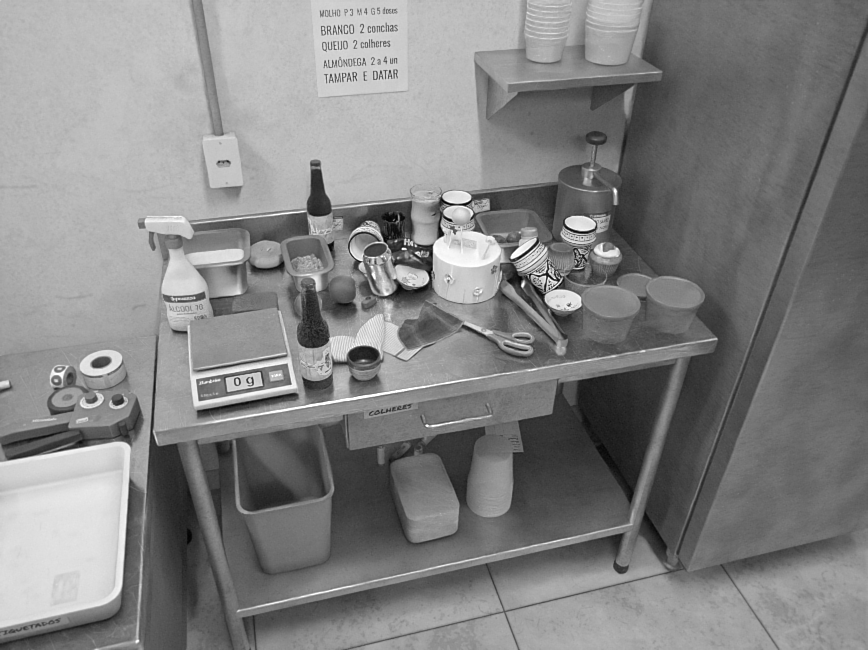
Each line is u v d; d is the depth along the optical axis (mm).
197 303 1485
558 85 1530
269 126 1655
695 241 1636
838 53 1177
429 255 1692
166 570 1505
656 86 1700
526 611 1958
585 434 2192
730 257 1523
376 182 1807
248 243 1625
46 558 1256
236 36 1525
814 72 1232
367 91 1664
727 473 1657
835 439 1690
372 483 2026
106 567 1243
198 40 1496
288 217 1773
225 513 1935
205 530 1511
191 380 1338
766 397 1525
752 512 1789
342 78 1632
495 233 1863
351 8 1550
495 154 1847
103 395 1541
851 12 1142
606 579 2041
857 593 2017
